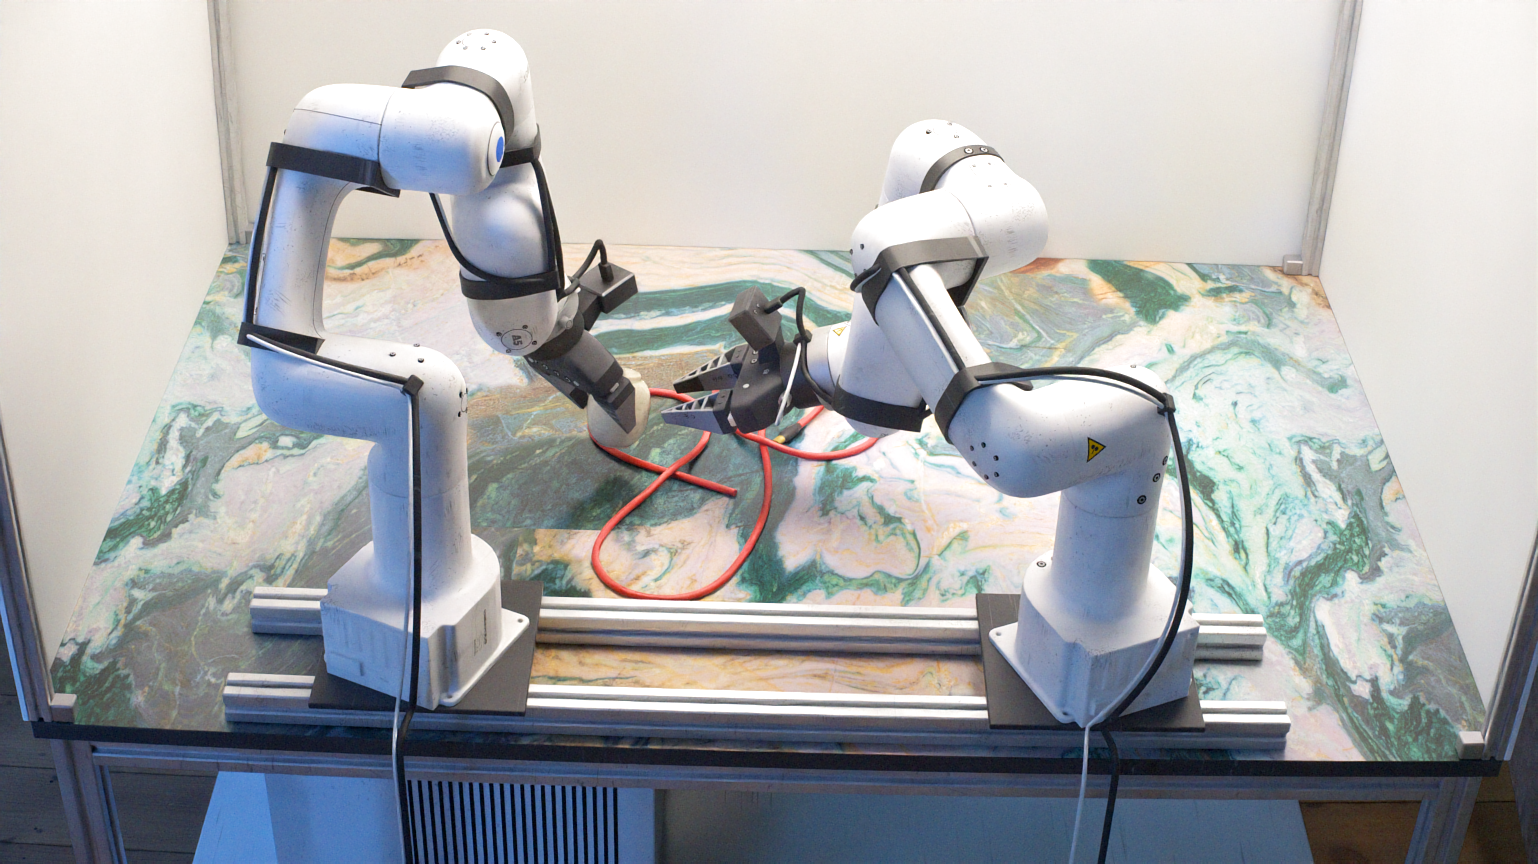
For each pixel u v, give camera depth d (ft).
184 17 7.534
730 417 6.830
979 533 6.980
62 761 6.176
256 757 6.186
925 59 8.045
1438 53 6.936
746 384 6.846
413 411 5.651
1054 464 5.612
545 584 6.685
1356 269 7.900
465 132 5.702
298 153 5.744
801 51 8.029
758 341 6.778
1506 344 6.250
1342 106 8.065
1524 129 6.115
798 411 7.527
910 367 5.821
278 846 7.326
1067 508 5.945
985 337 7.975
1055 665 6.028
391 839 7.304
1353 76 7.971
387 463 5.804
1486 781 9.571
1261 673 6.443
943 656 6.467
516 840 7.300
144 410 7.234
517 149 6.066
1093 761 6.121
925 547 6.909
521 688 6.094
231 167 8.209
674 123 8.181
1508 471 6.205
